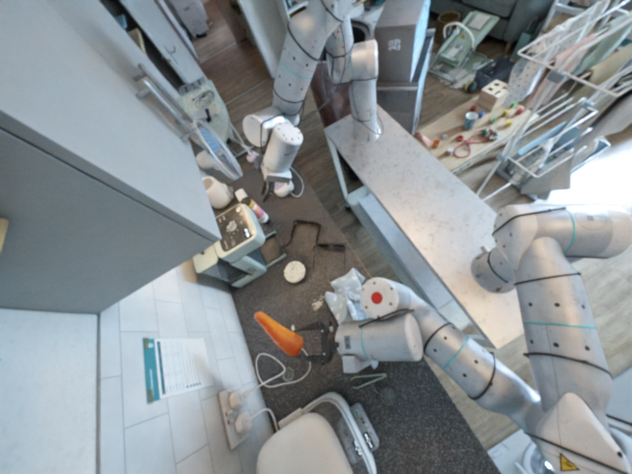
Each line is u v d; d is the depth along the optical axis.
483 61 2.555
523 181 1.337
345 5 0.549
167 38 2.218
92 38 0.483
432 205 0.976
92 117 0.335
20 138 0.239
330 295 0.898
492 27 2.504
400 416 0.733
